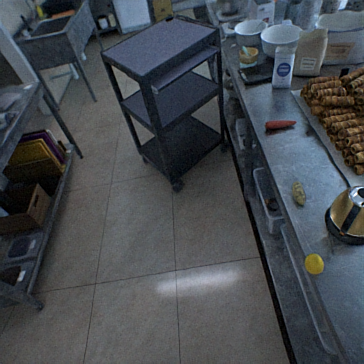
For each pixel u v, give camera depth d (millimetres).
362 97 1128
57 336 1654
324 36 1404
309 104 1307
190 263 1807
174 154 2263
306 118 1288
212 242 1878
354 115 1132
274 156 1166
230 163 2340
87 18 3592
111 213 2215
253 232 1874
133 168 2524
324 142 1161
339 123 1108
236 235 1881
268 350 1415
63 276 1915
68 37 2885
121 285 1795
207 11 2662
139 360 1489
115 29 5195
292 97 1413
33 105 2028
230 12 2212
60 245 2097
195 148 2264
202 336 1513
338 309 751
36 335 1685
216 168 2332
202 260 1806
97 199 2346
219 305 1605
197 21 1788
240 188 2142
